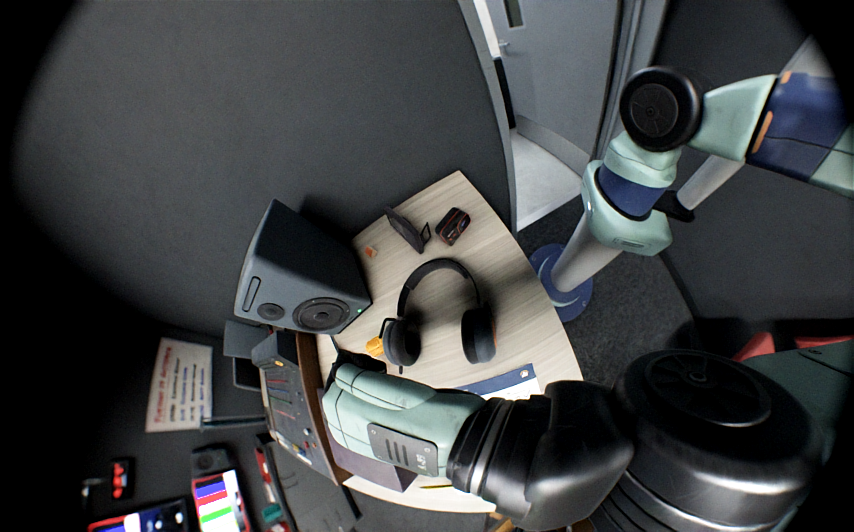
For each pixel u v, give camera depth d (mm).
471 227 359
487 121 339
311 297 257
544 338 222
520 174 1217
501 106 296
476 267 323
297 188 320
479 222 356
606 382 443
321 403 257
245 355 456
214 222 217
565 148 920
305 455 196
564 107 630
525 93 847
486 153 430
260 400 761
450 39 144
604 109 384
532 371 207
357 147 312
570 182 991
